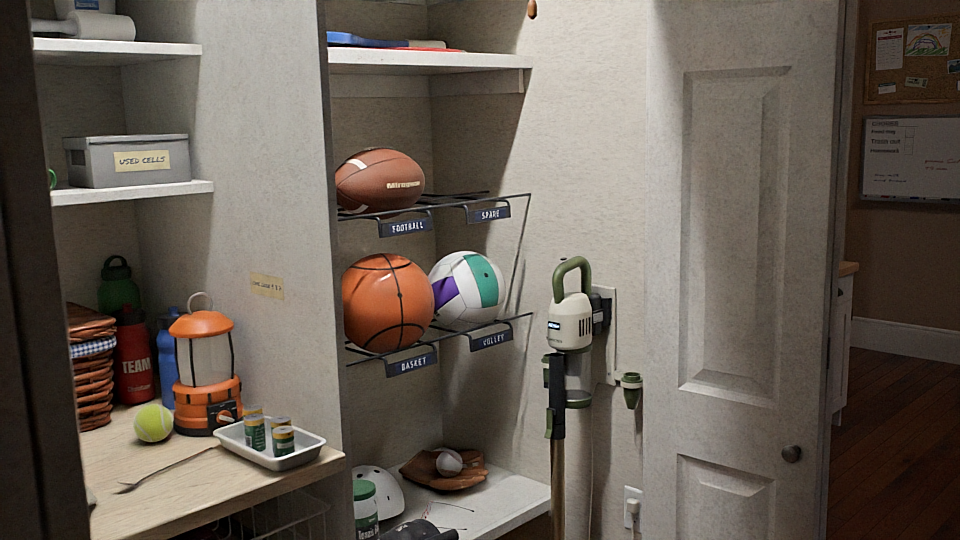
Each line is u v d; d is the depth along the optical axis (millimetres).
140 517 1214
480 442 2509
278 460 1330
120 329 1677
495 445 2465
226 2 1475
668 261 1727
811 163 1507
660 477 1821
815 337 1551
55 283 585
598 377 2142
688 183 1679
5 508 578
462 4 2297
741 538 1718
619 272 2063
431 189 2483
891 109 4795
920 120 4688
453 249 2466
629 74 1960
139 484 1325
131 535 1169
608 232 2068
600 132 2041
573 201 2130
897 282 4911
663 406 1789
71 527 612
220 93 1535
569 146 2113
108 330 1541
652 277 1758
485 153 2319
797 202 1534
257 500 1308
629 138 1986
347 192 1844
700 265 1687
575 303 1988
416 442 2552
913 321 4881
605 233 2075
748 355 1646
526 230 2255
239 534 1713
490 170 2315
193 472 1363
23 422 581
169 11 1622
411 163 1952
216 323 1510
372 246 2349
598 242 2094
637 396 2019
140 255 1879
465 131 2360
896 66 4732
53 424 595
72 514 611
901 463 3467
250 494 1298
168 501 1262
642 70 1934
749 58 1552
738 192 1608
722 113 1605
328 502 1485
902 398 4220
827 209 1501
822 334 1542
